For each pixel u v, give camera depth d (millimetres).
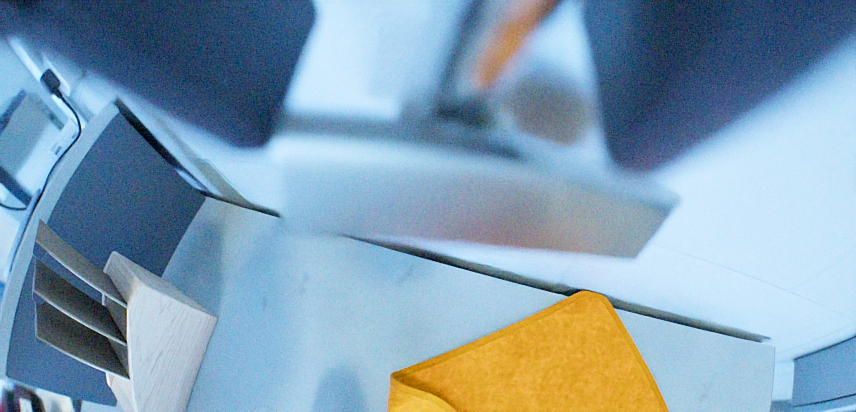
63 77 123
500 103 112
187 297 292
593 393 190
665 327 200
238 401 236
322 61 120
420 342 242
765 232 83
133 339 176
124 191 255
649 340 200
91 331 180
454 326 244
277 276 300
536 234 52
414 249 298
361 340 251
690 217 112
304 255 306
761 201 74
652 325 205
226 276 314
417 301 260
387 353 242
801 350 127
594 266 197
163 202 323
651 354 193
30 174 211
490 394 209
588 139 108
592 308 225
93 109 272
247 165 262
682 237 127
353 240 304
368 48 107
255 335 270
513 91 104
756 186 71
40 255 94
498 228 50
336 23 97
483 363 222
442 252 279
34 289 80
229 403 236
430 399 207
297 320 271
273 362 253
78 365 185
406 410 203
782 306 110
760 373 138
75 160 169
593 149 112
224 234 350
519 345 223
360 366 240
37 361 114
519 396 204
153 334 199
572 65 82
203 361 263
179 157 321
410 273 275
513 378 211
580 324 220
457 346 235
